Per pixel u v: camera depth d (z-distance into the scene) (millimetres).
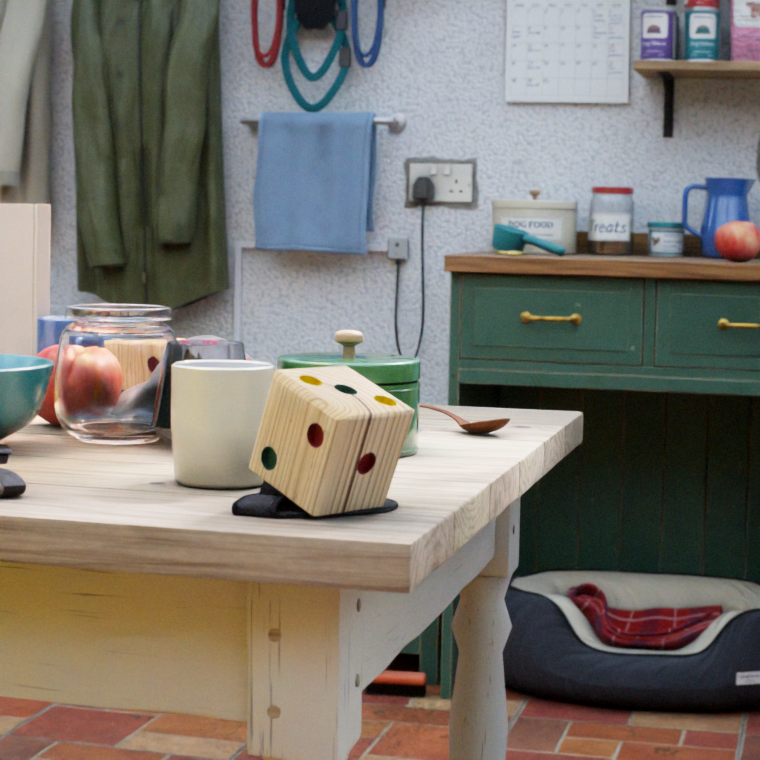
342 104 4084
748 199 3871
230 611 1259
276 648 1236
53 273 4296
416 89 4038
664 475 3948
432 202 4045
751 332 3405
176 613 1269
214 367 1424
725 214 3722
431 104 4032
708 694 3498
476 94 4005
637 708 3570
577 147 3957
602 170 3947
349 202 4001
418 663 3914
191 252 4067
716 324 3421
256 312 4174
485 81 3997
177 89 3986
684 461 3933
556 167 3972
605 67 3914
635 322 3463
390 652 1439
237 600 1257
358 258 4103
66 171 4267
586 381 3498
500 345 3531
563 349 3503
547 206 3768
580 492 3997
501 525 1896
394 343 4097
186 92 3990
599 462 3981
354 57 4068
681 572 3953
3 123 4083
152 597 1273
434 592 1598
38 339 1939
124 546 1205
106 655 1286
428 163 4041
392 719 3466
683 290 3435
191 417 1356
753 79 3848
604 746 3304
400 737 3345
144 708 1282
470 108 4010
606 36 3908
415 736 3353
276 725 1241
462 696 1930
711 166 3886
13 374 1498
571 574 3874
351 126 3981
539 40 3946
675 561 3955
